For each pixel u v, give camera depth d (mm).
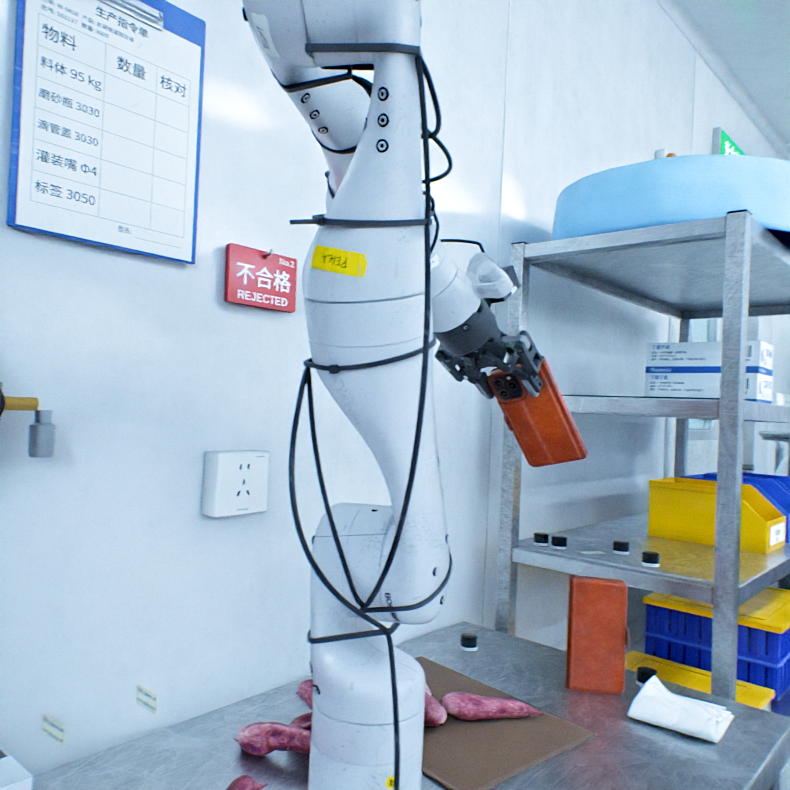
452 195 1348
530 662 1152
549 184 1635
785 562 1355
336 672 534
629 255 1413
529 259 1382
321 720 543
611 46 1870
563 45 1670
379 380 476
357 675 535
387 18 410
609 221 1272
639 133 2024
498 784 773
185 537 919
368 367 470
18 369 760
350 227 450
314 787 547
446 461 1351
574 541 1445
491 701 920
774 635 1545
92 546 826
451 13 1334
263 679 1023
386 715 529
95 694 833
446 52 1325
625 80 1942
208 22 931
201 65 910
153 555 885
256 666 1013
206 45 930
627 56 1949
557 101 1655
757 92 2718
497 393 955
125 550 857
